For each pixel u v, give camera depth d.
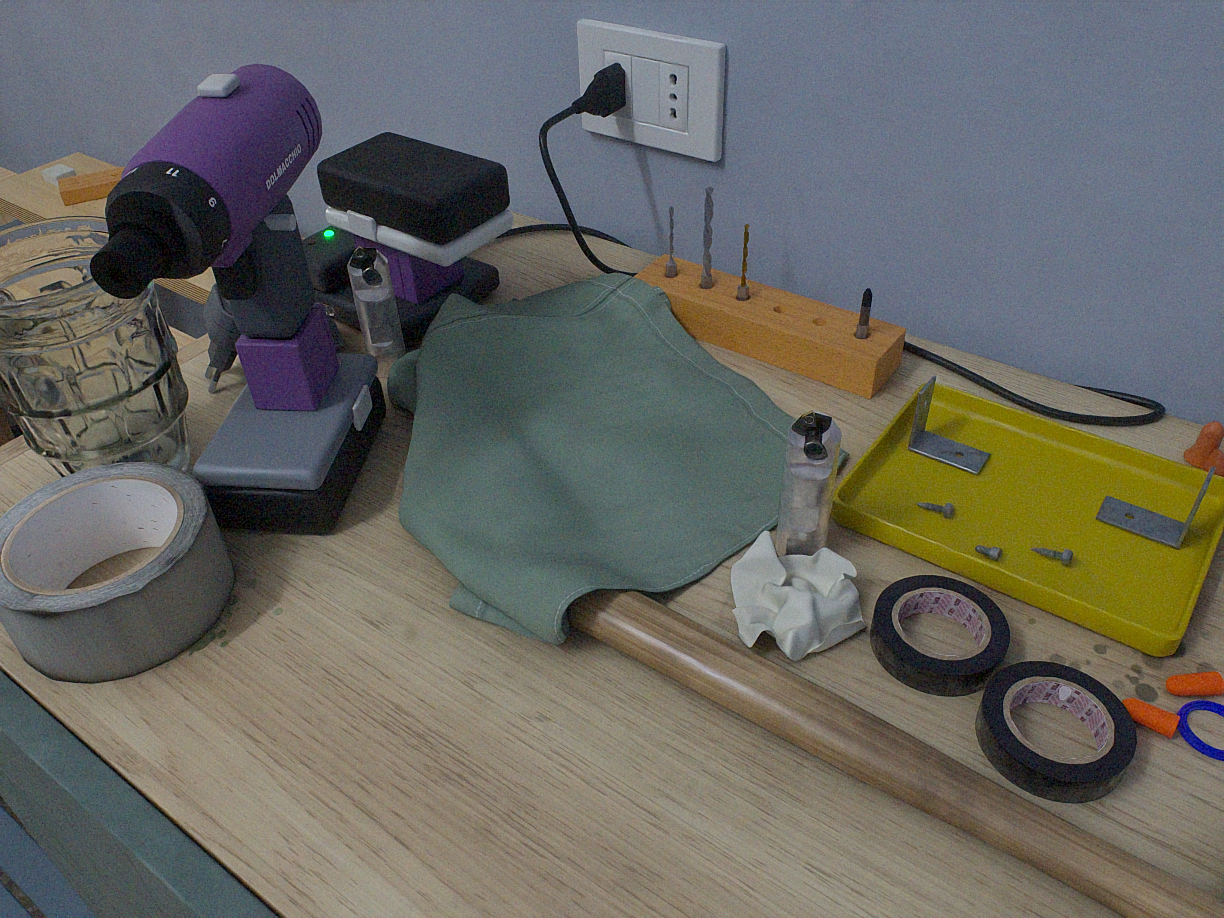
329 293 0.685
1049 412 0.582
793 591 0.457
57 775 0.424
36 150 1.336
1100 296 0.583
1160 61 0.501
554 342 0.617
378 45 0.833
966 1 0.540
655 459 0.550
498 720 0.435
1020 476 0.541
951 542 0.504
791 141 0.650
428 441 0.538
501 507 0.512
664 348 0.638
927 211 0.619
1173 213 0.535
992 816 0.371
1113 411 0.586
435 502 0.515
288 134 0.466
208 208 0.408
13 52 1.226
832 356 0.604
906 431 0.574
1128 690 0.435
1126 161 0.535
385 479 0.564
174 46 1.012
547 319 0.634
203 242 0.408
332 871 0.384
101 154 1.232
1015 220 0.589
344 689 0.451
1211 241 0.532
